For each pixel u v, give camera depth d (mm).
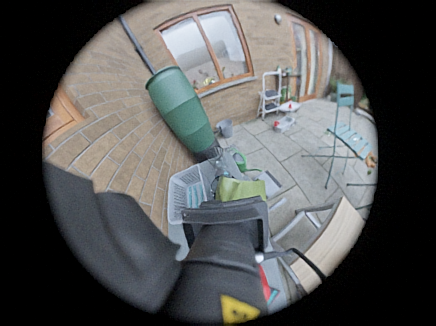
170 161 616
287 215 409
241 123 1520
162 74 334
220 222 57
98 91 124
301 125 846
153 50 428
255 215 53
